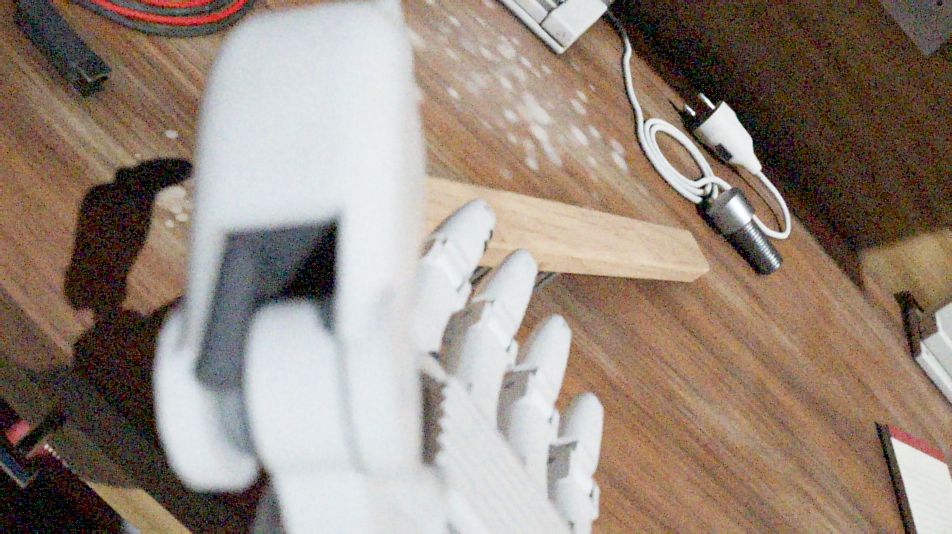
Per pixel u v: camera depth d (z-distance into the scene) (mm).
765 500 377
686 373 397
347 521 55
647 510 319
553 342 197
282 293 62
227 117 59
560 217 323
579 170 449
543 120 457
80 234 229
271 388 50
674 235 419
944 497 510
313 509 55
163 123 276
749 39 649
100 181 245
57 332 207
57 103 249
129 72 279
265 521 79
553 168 432
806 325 531
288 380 50
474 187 284
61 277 217
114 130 260
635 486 323
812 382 487
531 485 102
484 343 164
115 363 214
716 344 434
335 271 61
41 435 274
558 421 194
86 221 233
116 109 265
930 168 639
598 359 358
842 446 465
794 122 672
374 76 62
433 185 263
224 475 52
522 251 210
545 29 515
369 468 52
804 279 577
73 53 252
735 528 349
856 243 707
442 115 394
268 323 53
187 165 273
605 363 360
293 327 52
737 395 417
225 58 63
